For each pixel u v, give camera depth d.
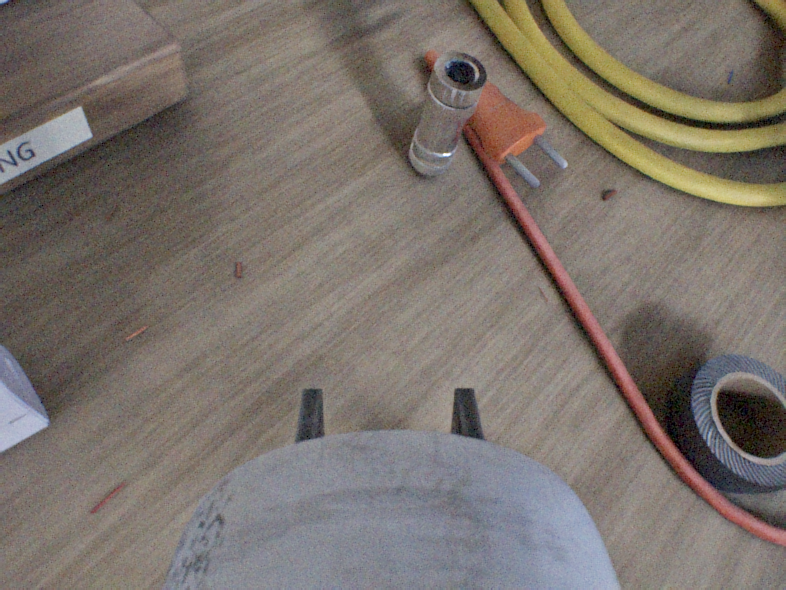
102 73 0.212
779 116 0.324
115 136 0.237
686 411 0.214
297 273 0.225
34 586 0.165
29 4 0.220
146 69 0.222
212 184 0.235
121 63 0.216
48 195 0.220
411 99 0.277
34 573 0.167
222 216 0.230
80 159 0.229
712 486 0.213
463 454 0.096
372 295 0.227
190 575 0.085
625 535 0.204
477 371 0.221
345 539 0.080
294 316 0.217
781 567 0.209
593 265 0.254
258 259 0.224
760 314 0.259
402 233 0.242
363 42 0.288
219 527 0.090
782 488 0.223
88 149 0.232
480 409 0.214
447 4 0.313
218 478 0.187
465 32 0.305
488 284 0.239
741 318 0.256
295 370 0.208
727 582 0.203
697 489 0.212
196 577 0.084
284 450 0.100
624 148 0.276
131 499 0.180
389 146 0.262
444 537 0.081
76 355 0.196
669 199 0.280
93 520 0.175
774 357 0.250
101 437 0.186
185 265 0.218
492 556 0.080
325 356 0.212
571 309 0.241
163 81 0.233
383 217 0.244
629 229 0.267
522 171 0.258
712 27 0.350
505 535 0.083
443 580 0.075
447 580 0.075
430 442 0.097
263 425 0.197
